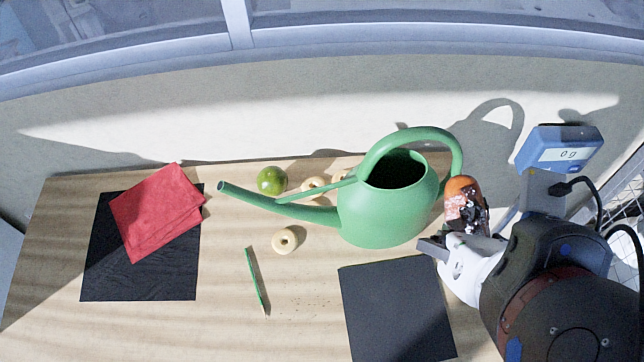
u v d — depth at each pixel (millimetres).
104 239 804
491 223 1386
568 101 802
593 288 150
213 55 705
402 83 752
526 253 213
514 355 162
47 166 913
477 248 295
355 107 809
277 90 753
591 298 143
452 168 699
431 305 702
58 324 682
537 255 201
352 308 706
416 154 670
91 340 667
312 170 900
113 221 832
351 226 715
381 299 714
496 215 1326
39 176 951
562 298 156
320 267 761
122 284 739
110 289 733
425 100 797
